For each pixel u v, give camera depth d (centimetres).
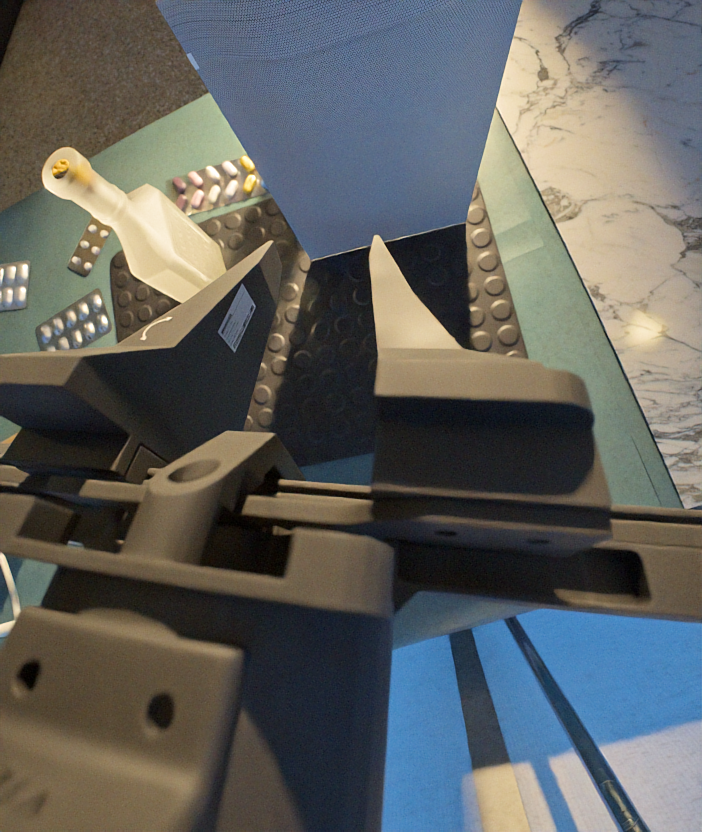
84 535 7.1
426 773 37.1
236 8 12.5
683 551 5.3
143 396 7.1
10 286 41.1
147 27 134.8
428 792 34.9
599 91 30.7
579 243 30.0
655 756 30.6
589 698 39.1
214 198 36.3
